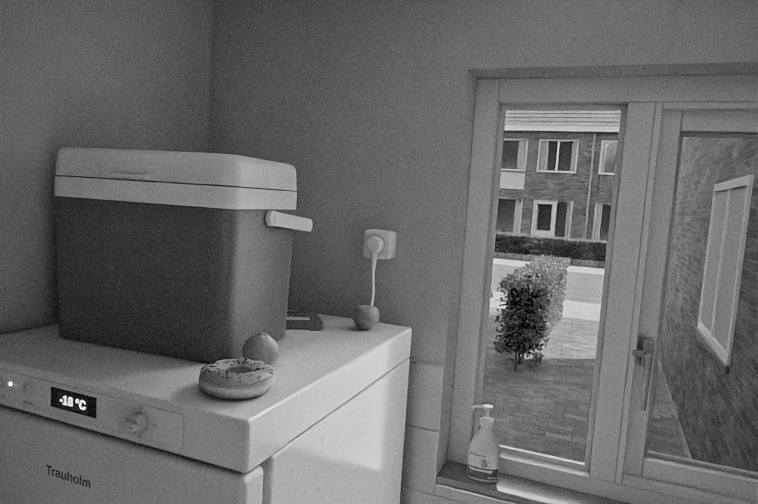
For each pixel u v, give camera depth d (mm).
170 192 917
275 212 1006
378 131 1340
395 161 1329
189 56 1428
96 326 990
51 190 1111
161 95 1353
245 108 1473
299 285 1446
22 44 1031
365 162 1358
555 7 1177
